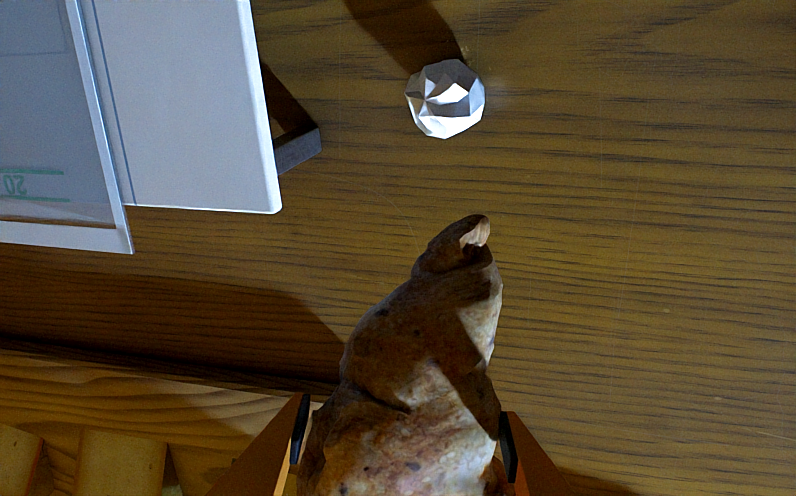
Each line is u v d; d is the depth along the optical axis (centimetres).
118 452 57.1
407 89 40.1
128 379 55.0
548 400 45.2
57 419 59.5
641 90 37.8
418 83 39.7
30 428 61.2
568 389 44.5
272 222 48.4
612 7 37.0
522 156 41.1
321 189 46.3
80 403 57.8
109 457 57.4
